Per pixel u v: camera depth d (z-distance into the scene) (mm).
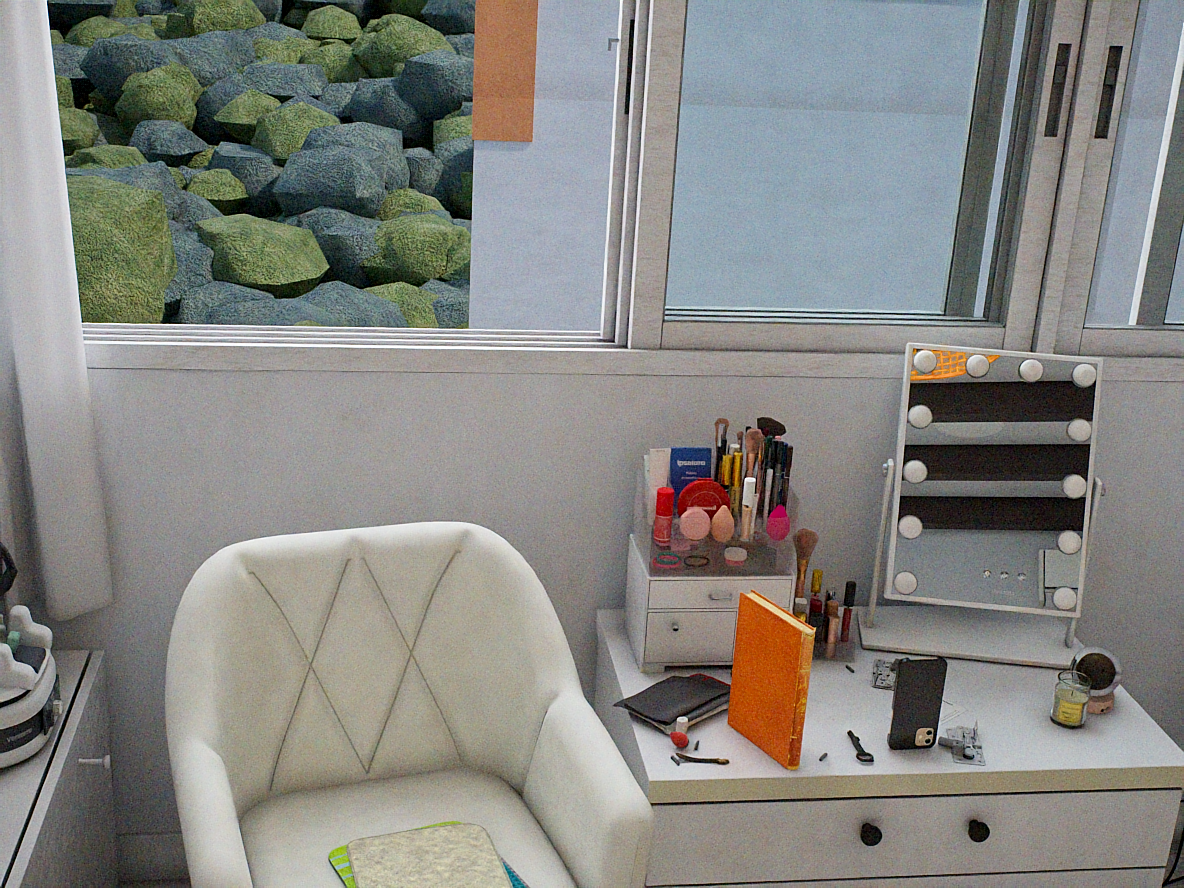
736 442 2550
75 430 2316
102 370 2359
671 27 2308
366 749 2200
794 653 2084
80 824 2273
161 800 2636
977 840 2176
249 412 2415
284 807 2124
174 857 2666
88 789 2336
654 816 2118
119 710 2565
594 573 2599
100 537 2400
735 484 2372
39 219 2175
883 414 2569
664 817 2121
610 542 2582
